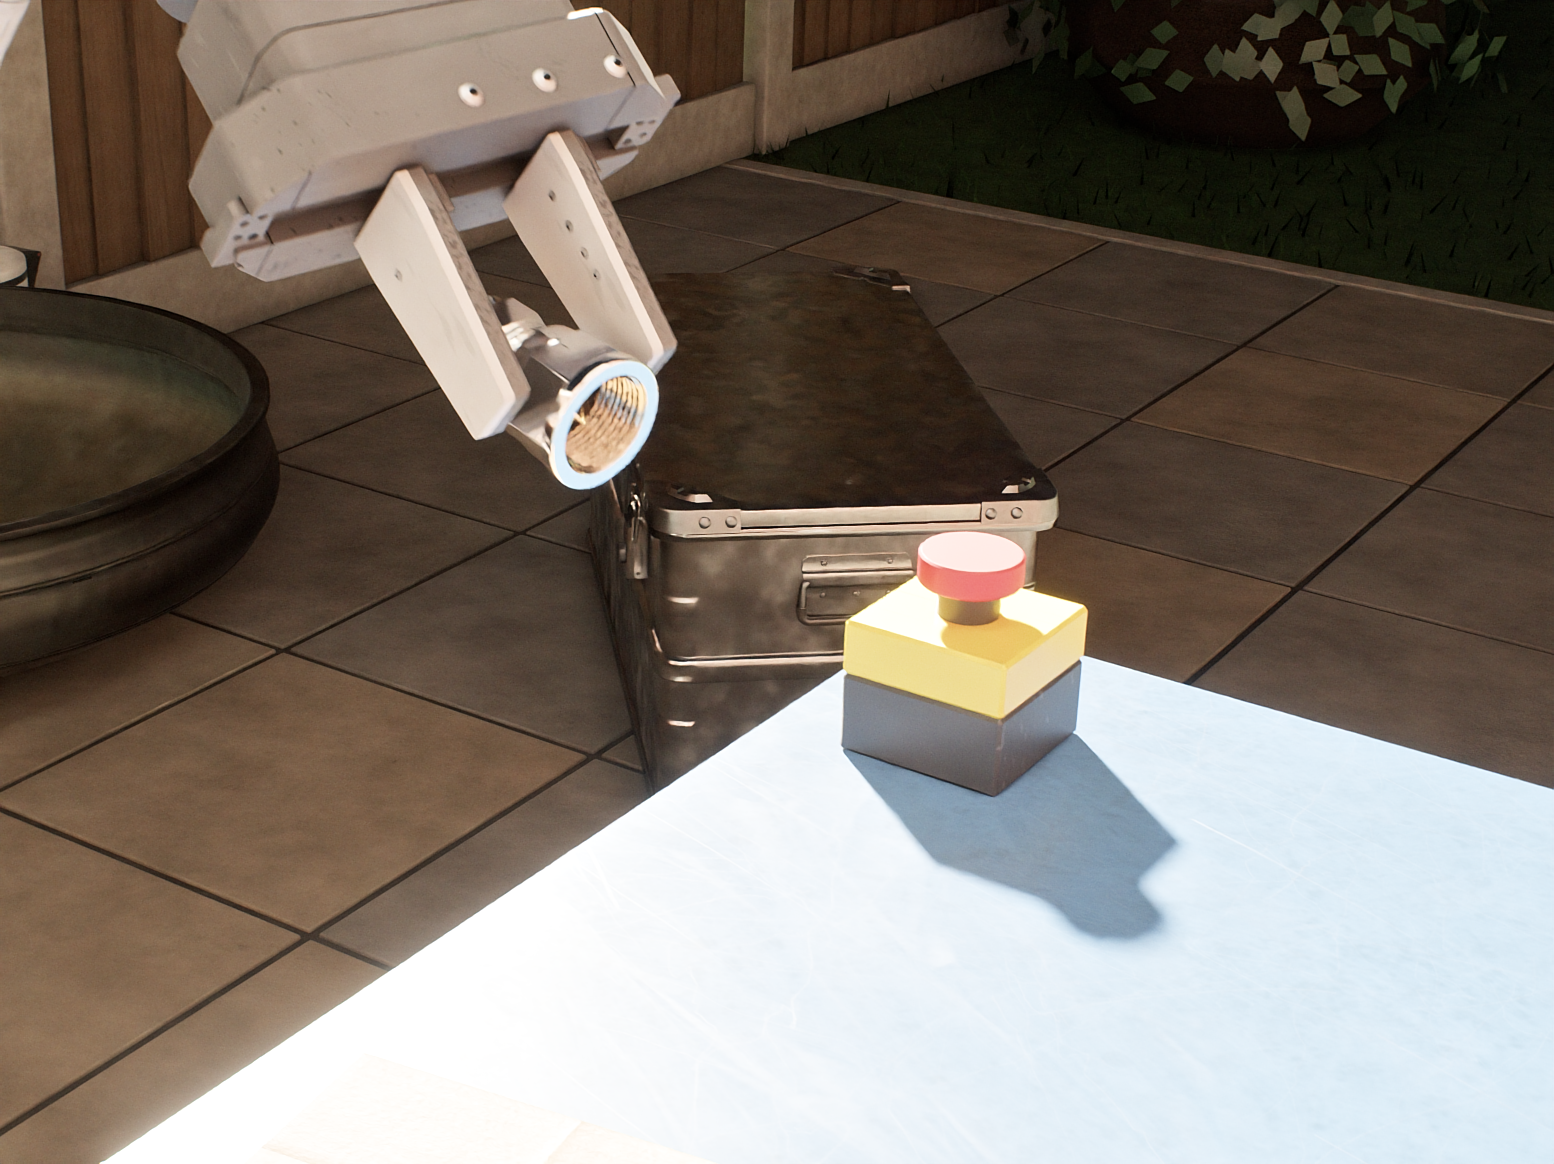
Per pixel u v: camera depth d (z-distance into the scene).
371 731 2.716
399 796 2.583
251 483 2.742
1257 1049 0.769
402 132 0.570
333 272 4.145
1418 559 3.266
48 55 3.540
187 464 2.613
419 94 0.577
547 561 3.165
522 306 0.610
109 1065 2.137
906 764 0.930
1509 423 3.774
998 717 0.900
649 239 4.554
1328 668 2.947
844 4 5.369
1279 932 0.833
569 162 0.604
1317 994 0.799
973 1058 0.760
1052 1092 0.745
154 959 2.284
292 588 3.061
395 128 0.570
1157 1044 0.770
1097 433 3.675
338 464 3.454
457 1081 0.740
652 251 4.483
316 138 0.560
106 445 3.146
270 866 2.444
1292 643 3.009
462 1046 0.757
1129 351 4.038
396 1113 0.718
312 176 0.562
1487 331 4.201
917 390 2.758
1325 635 3.034
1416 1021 0.787
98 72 3.627
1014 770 0.921
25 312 3.156
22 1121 2.060
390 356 3.904
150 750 2.659
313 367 3.831
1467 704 2.869
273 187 0.561
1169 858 0.877
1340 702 2.863
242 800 2.565
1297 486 3.498
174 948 2.302
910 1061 0.757
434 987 0.786
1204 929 0.834
